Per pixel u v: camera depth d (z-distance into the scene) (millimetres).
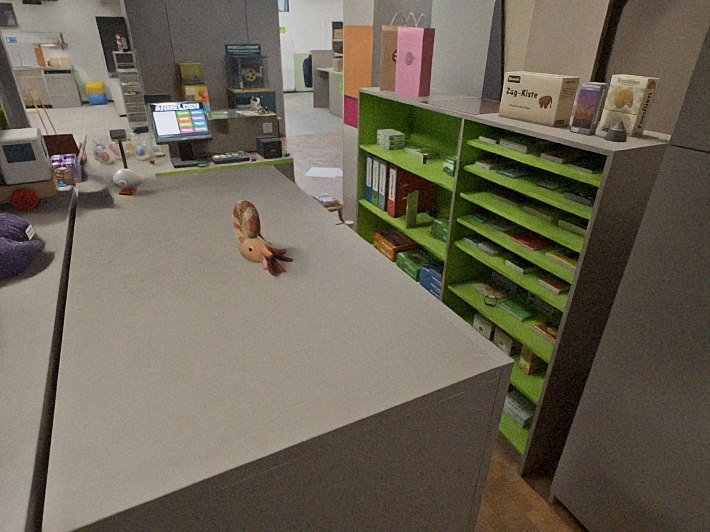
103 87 11208
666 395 1362
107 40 10054
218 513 382
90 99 11190
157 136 2943
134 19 6530
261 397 437
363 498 474
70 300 586
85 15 10738
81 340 513
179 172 2982
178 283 628
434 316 564
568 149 1737
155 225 808
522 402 2257
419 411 452
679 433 1350
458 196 2082
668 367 1339
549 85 1626
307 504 434
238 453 380
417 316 563
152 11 6585
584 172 1533
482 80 2802
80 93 11350
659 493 1451
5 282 625
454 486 555
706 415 1270
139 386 449
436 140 2726
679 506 1398
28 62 10628
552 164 1619
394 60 2491
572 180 1837
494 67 2680
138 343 509
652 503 1481
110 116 9948
